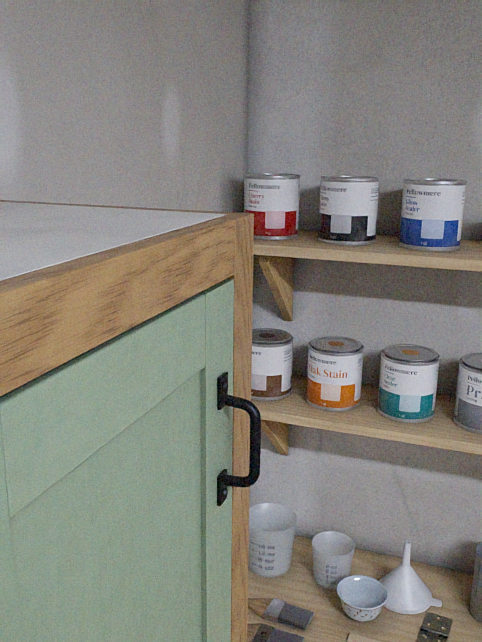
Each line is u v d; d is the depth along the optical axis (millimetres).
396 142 1296
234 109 1313
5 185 723
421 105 1264
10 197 732
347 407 1297
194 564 545
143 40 962
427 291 1346
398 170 1308
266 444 1562
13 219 521
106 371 374
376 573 1455
